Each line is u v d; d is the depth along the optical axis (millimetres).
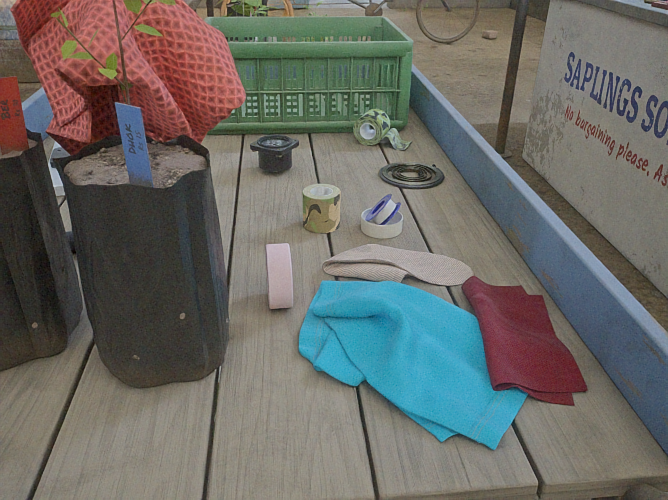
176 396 519
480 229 802
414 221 821
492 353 544
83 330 599
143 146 418
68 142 579
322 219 775
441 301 619
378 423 495
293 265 715
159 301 475
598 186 2412
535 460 465
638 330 499
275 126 1117
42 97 1082
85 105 487
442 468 456
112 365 516
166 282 472
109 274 461
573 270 606
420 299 617
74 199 443
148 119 513
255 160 1013
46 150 1040
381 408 510
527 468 457
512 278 696
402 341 536
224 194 889
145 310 474
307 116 1121
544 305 646
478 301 613
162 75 504
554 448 475
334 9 7837
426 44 5862
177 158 485
